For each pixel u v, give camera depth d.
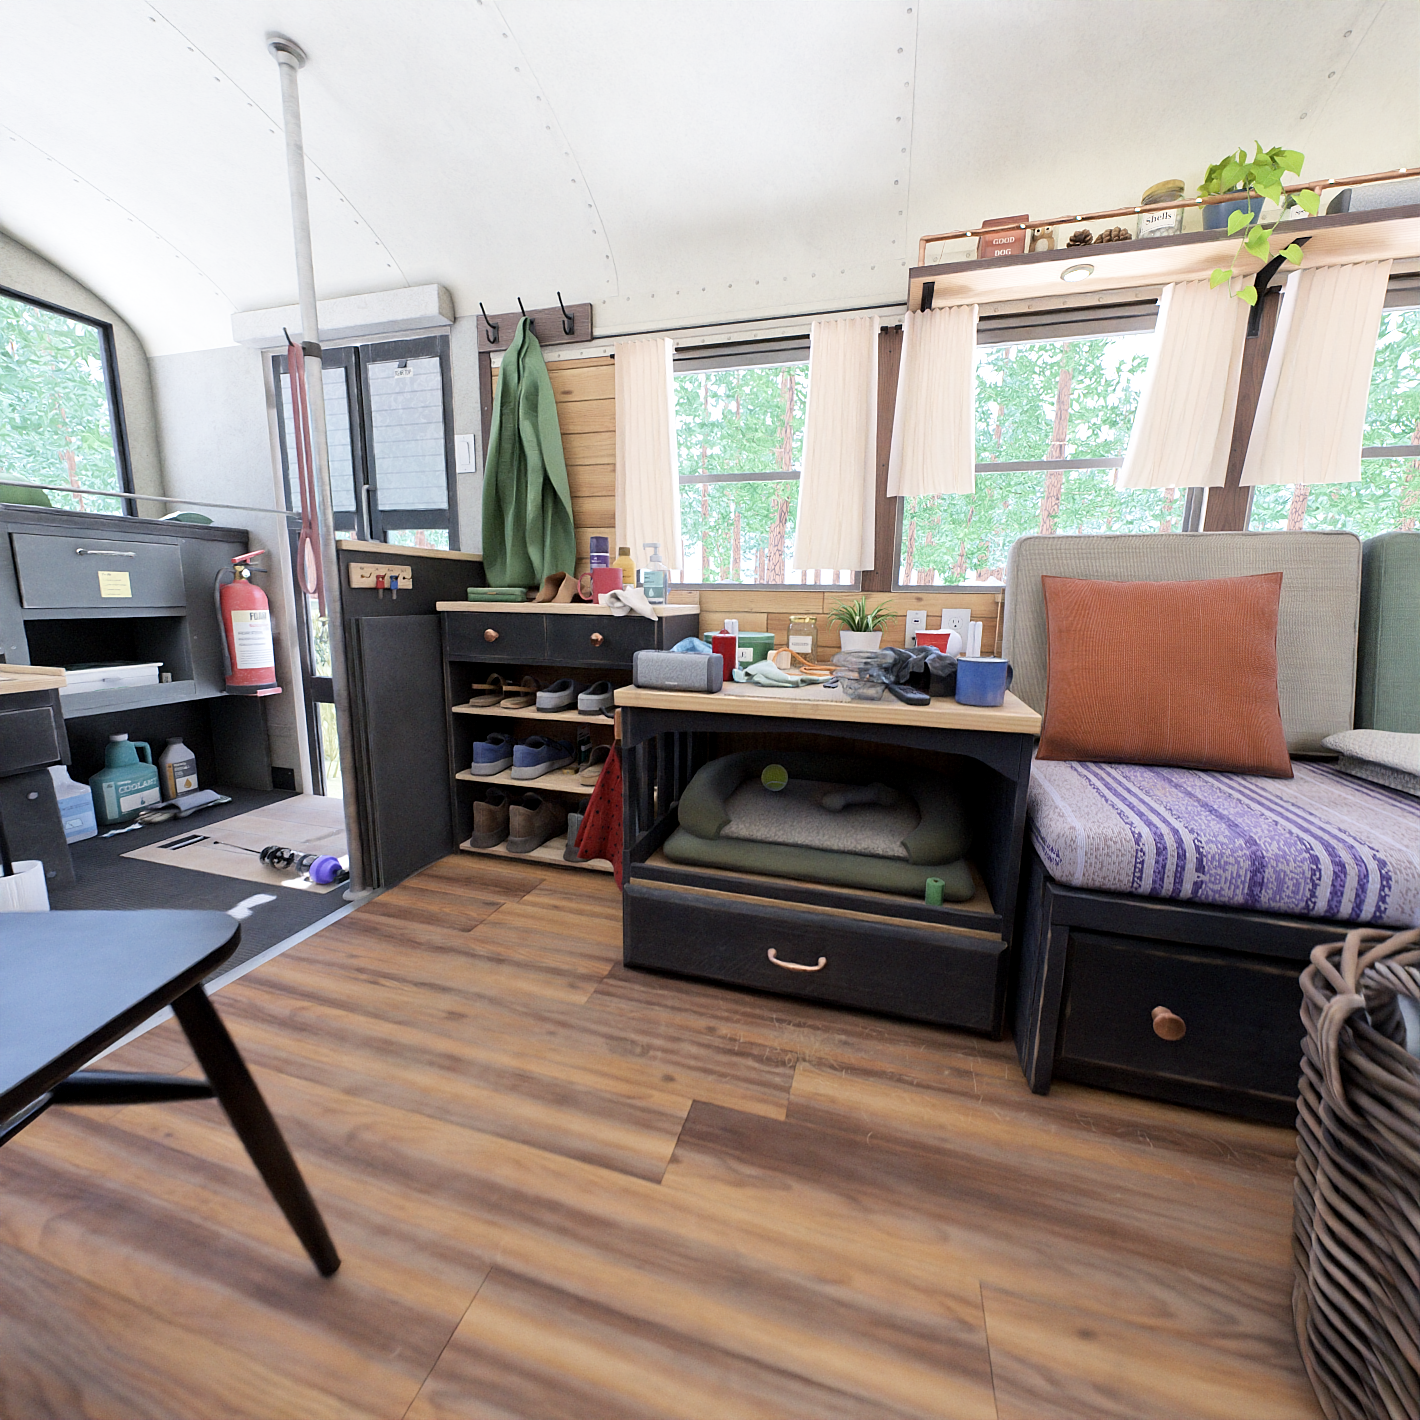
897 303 1.574
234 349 2.181
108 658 2.132
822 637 1.759
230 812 2.196
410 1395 0.612
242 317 2.060
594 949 1.383
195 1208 0.793
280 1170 0.664
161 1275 0.715
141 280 2.051
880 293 1.583
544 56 1.283
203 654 2.173
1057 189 1.413
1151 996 0.937
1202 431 1.420
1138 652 1.228
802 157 1.438
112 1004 0.501
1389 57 1.148
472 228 1.717
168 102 1.443
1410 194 1.186
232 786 2.485
